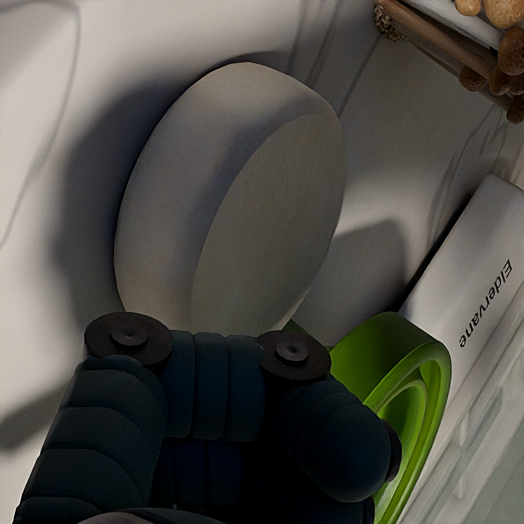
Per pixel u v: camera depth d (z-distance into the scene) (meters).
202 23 0.234
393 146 0.368
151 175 0.227
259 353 0.143
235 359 0.141
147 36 0.218
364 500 0.146
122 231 0.233
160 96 0.232
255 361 0.141
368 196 0.368
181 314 0.231
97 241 0.236
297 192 0.252
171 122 0.230
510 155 0.514
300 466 0.138
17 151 0.198
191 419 0.140
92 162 0.221
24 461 0.248
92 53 0.205
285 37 0.269
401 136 0.371
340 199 0.276
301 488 0.144
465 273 0.439
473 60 0.277
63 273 0.229
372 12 0.307
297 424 0.137
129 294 0.240
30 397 0.238
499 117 0.469
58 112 0.204
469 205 0.459
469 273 0.439
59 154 0.210
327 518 0.141
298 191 0.252
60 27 0.196
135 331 0.141
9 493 0.248
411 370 0.284
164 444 0.150
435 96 0.384
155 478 0.149
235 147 0.222
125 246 0.233
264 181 0.234
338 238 0.361
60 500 0.106
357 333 0.288
